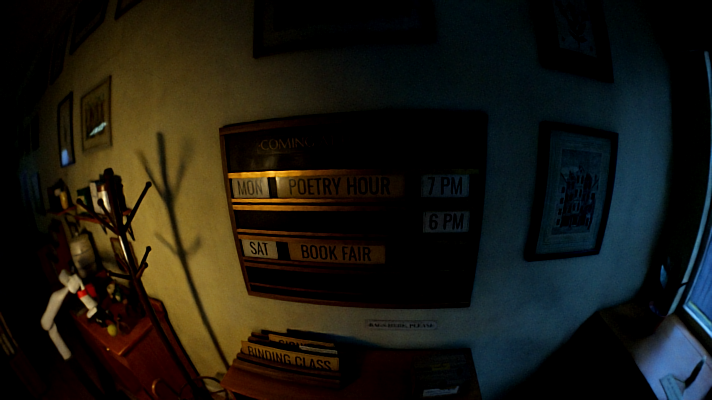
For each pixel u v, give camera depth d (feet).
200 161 3.144
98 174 3.588
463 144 2.653
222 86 2.843
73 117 3.383
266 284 3.371
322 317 3.530
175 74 2.862
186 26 2.656
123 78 2.970
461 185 2.735
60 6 2.186
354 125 2.746
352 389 2.782
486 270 3.043
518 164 2.668
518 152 2.634
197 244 3.516
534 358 3.374
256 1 2.444
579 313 3.056
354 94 2.709
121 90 3.032
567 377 3.288
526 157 2.633
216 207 3.288
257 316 3.719
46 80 3.292
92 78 3.052
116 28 2.721
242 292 3.623
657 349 1.582
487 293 3.126
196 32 2.673
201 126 3.014
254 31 2.555
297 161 2.923
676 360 1.131
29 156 4.486
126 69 2.921
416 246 3.011
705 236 1.505
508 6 2.187
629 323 2.387
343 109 2.765
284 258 3.278
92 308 2.415
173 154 3.179
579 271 2.882
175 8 2.582
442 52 2.471
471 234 2.836
